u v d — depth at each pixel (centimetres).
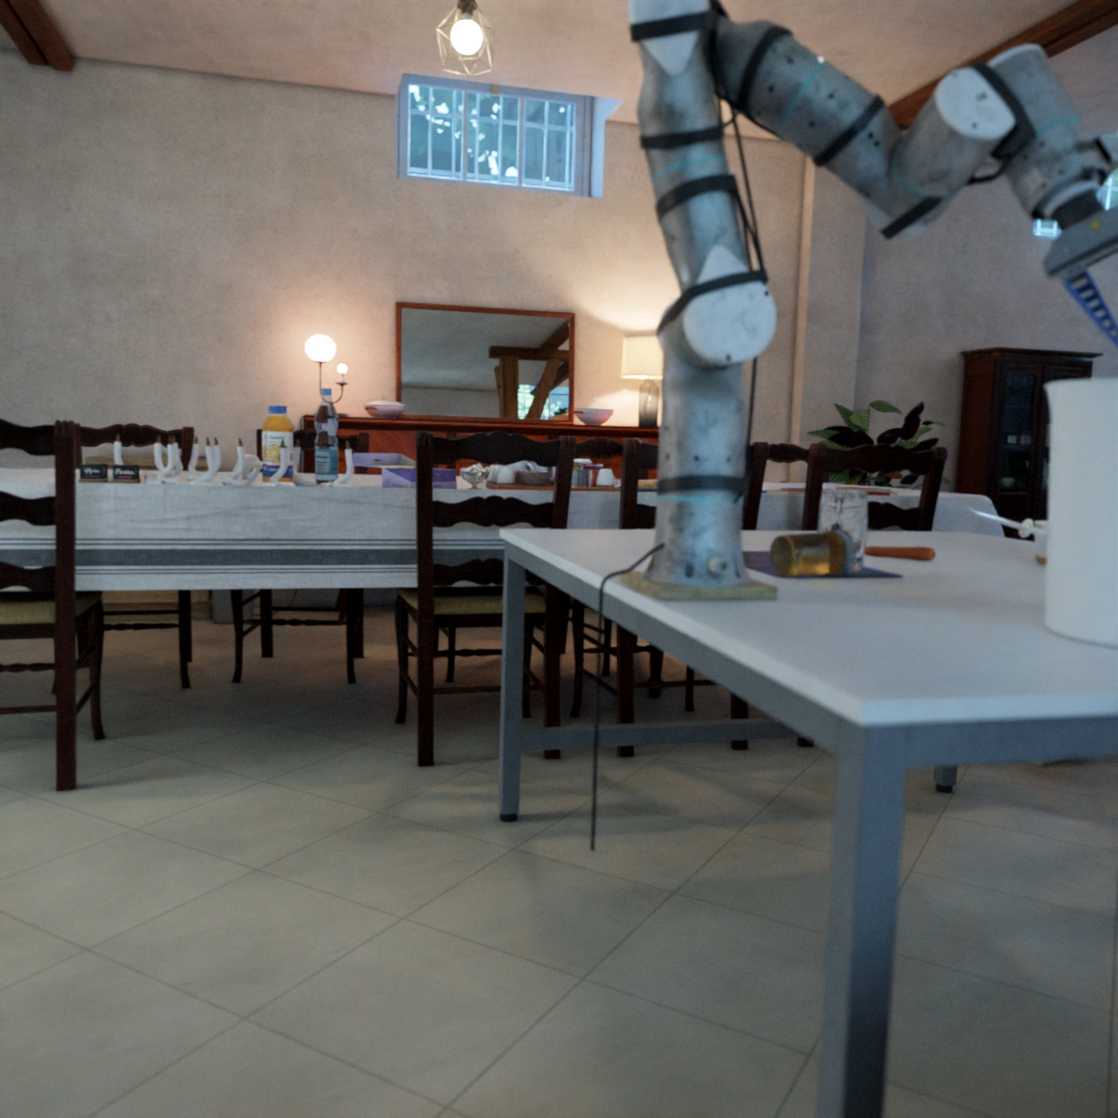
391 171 529.6
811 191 581.2
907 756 88.0
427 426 503.5
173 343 512.1
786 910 202.6
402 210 533.3
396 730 318.8
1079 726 91.9
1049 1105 144.8
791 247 592.5
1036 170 119.6
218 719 325.5
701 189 128.7
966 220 620.1
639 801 261.7
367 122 523.8
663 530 143.4
